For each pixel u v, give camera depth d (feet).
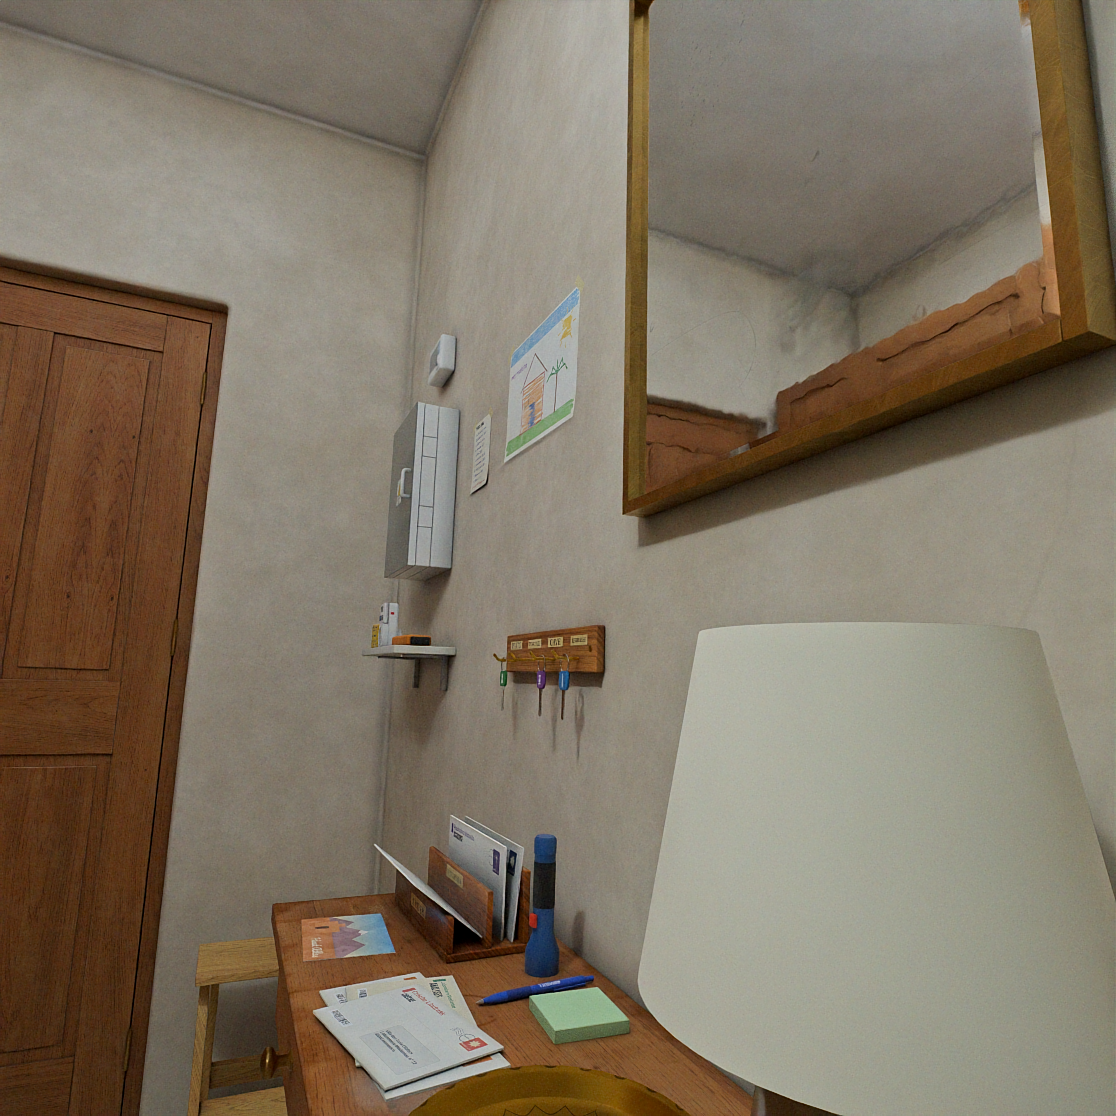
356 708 6.581
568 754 3.153
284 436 6.656
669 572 2.549
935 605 1.563
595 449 3.195
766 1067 0.846
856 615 1.761
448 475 5.271
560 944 2.956
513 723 3.789
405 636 4.896
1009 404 1.451
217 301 6.597
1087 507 1.297
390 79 6.647
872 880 0.853
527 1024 2.261
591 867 2.865
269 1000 5.965
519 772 3.649
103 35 6.251
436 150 7.208
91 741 5.873
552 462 3.638
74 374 6.198
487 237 5.156
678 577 2.493
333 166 7.221
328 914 3.235
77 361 6.221
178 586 6.296
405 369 7.234
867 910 0.845
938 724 0.896
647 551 2.701
